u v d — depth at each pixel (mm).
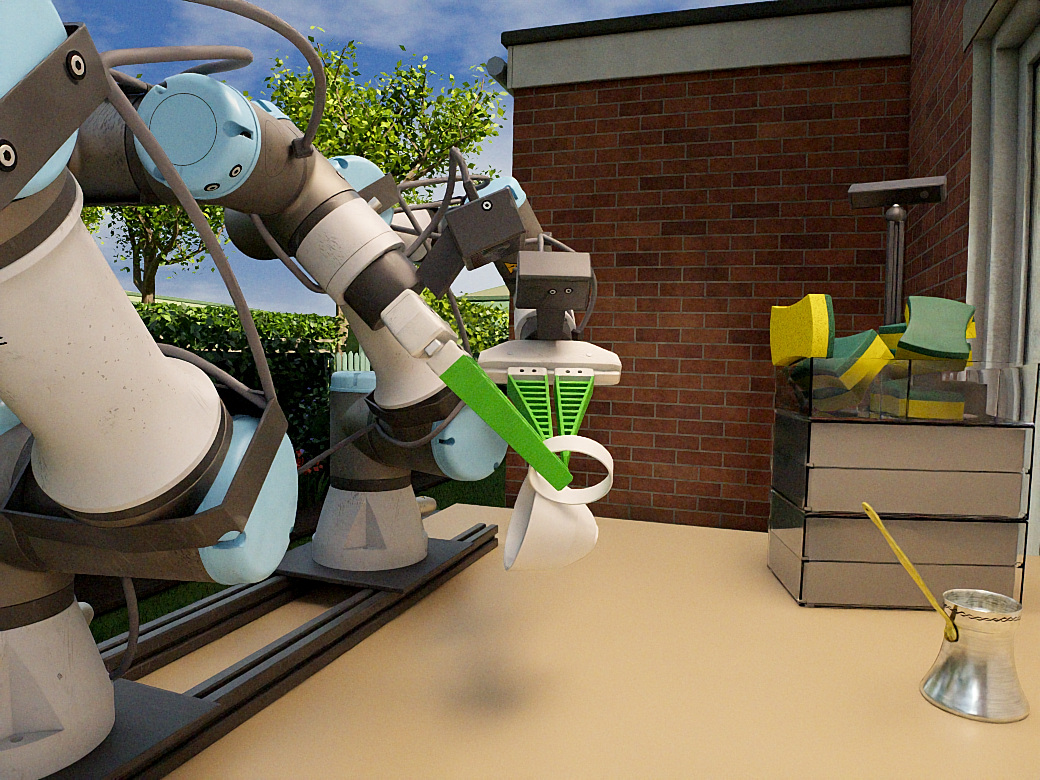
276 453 382
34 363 261
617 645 666
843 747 492
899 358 777
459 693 566
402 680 585
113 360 285
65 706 387
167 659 594
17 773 362
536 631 696
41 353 260
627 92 3582
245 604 687
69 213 245
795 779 454
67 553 358
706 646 666
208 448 337
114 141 383
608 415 3690
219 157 365
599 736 506
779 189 3369
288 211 466
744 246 3434
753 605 777
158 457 319
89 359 275
